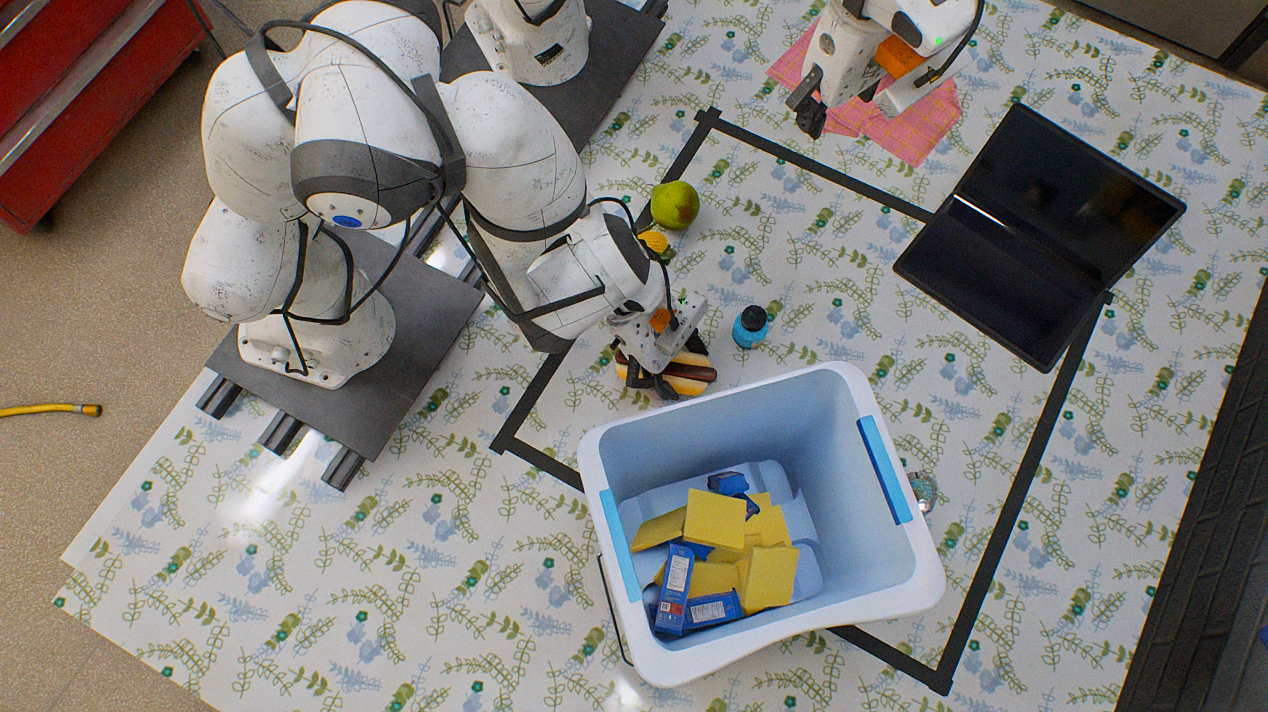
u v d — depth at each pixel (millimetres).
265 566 1284
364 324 1281
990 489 1322
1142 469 1333
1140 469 1333
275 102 775
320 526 1303
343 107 732
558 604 1267
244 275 986
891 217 1474
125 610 1264
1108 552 1292
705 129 1530
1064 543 1296
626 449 1095
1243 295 1428
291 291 1055
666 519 1254
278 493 1319
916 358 1391
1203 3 2330
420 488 1322
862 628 1256
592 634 1253
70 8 1956
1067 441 1347
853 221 1471
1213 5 2321
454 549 1292
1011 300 1416
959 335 1404
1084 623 1259
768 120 1537
